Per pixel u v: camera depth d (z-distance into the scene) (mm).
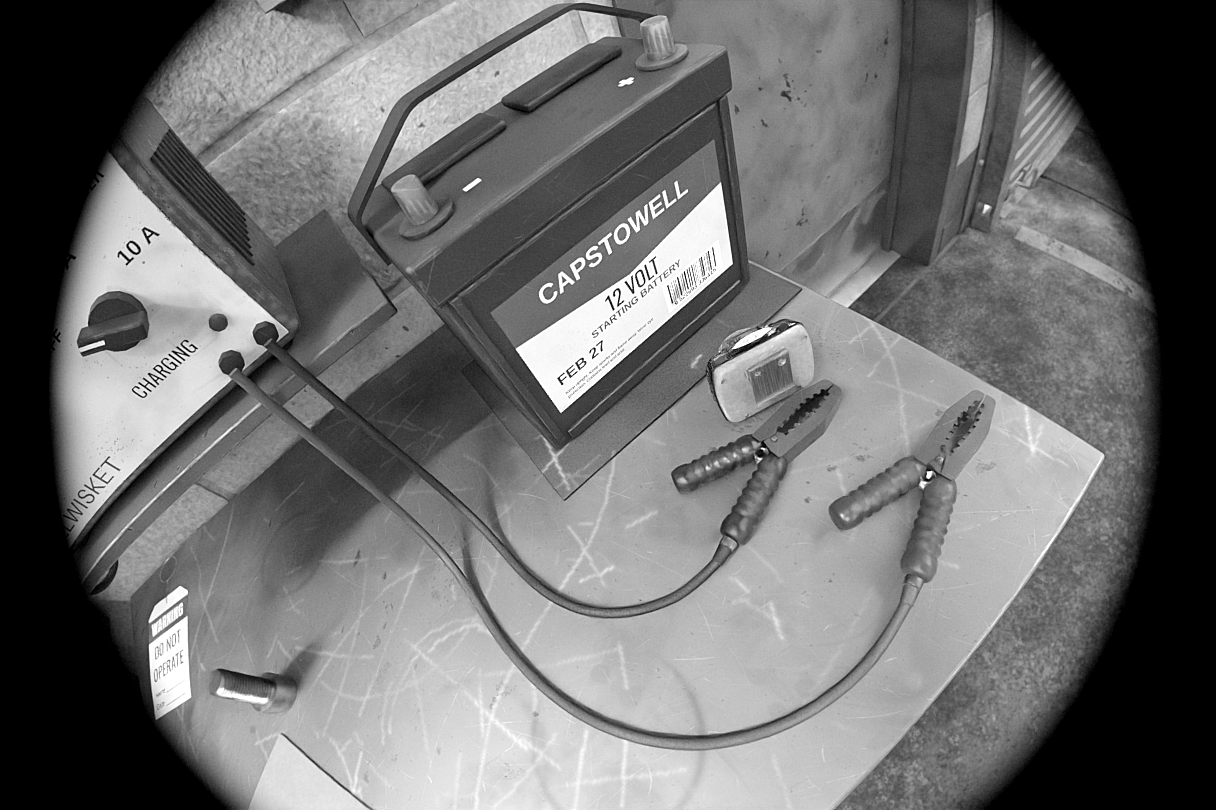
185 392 254
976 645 237
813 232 1217
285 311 272
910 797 766
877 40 963
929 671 238
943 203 1241
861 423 330
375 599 371
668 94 271
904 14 953
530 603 332
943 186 1200
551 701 291
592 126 262
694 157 313
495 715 295
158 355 235
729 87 295
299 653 363
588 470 374
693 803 238
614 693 283
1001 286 1301
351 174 420
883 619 260
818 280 1365
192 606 427
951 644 241
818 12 825
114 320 202
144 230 202
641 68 286
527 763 274
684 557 317
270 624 387
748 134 897
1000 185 1284
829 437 332
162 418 252
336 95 377
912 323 1331
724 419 366
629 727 270
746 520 301
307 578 403
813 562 290
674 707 269
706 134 309
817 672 256
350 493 444
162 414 251
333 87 373
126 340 202
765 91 861
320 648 360
